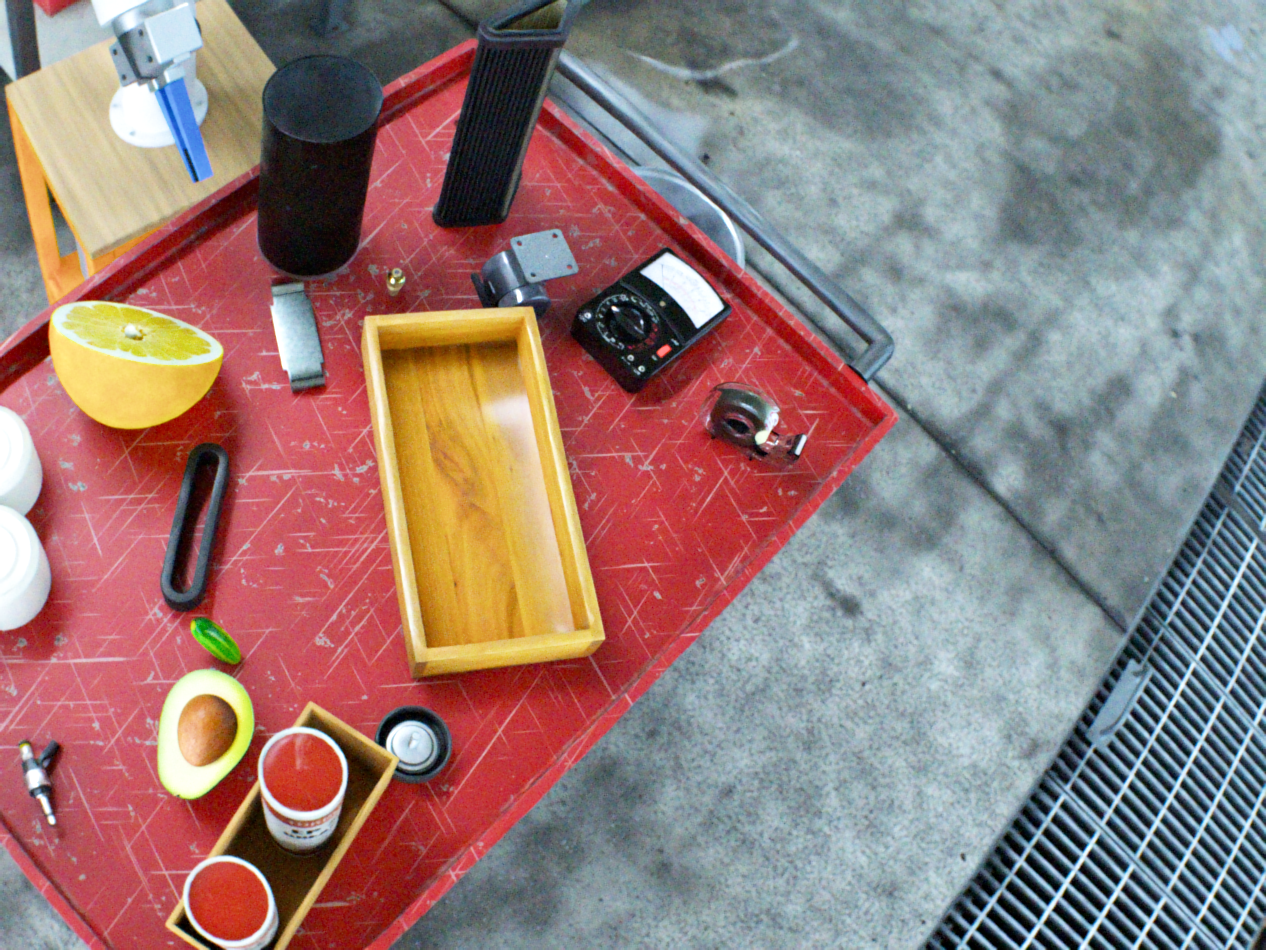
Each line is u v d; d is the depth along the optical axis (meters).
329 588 0.954
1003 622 1.997
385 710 0.925
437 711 0.937
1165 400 2.342
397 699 0.932
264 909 0.624
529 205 1.167
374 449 1.016
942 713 1.892
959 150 2.477
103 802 0.829
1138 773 1.966
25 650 0.858
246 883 0.626
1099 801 1.901
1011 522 2.090
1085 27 2.878
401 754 0.901
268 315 1.041
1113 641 2.046
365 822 0.883
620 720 1.748
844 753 1.818
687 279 1.140
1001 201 2.445
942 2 2.717
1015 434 2.178
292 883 0.843
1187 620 2.129
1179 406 2.348
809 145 2.348
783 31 2.488
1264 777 2.020
